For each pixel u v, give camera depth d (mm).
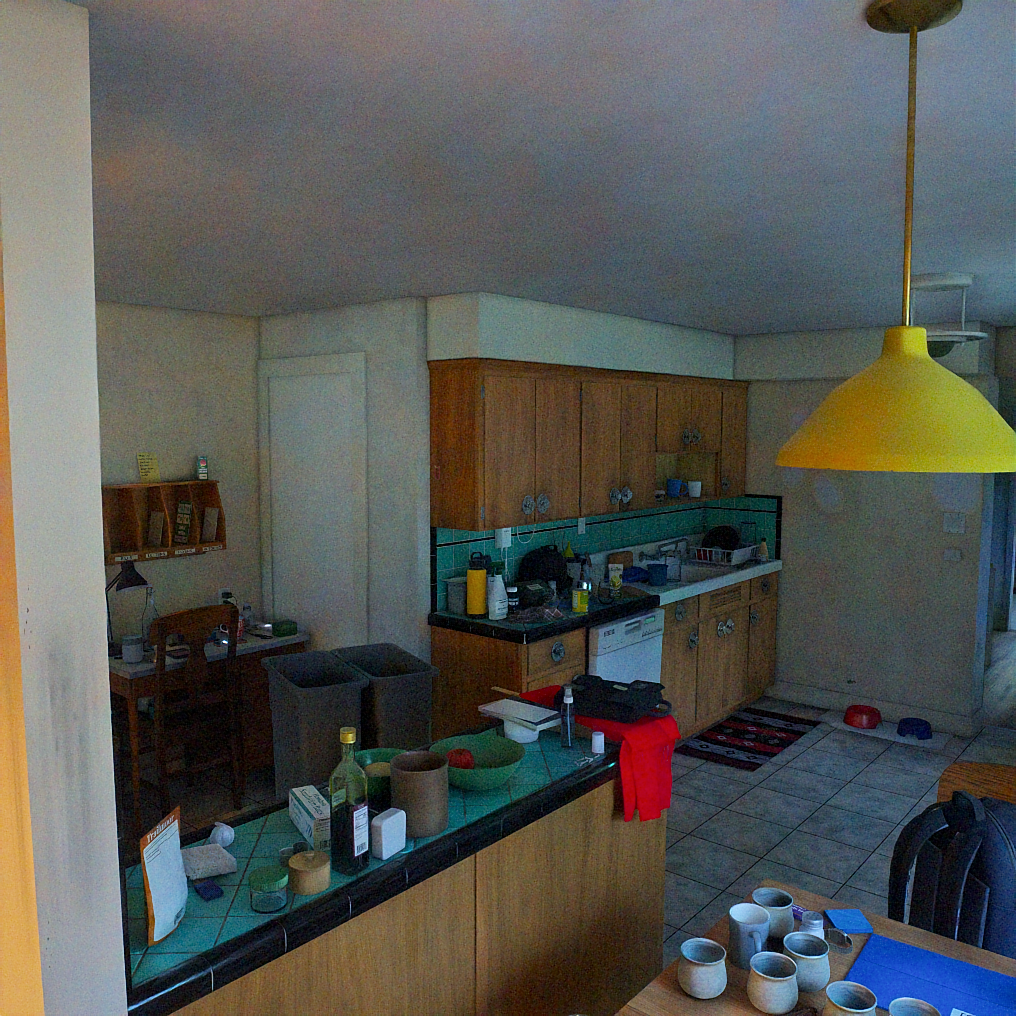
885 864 3629
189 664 3928
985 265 3100
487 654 3938
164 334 4328
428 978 1855
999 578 7775
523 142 1786
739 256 2991
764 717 5475
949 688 5177
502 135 1743
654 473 5027
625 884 2444
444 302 3932
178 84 1469
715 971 1596
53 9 1157
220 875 1733
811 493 5637
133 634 4300
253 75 1434
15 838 1244
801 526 5694
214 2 1179
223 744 4344
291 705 3203
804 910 1879
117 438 4180
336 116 1632
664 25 1250
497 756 2272
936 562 5179
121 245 2811
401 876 1757
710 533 5832
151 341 4279
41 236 1167
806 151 1828
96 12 1202
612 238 2715
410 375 4015
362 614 4317
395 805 1915
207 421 4537
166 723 3985
